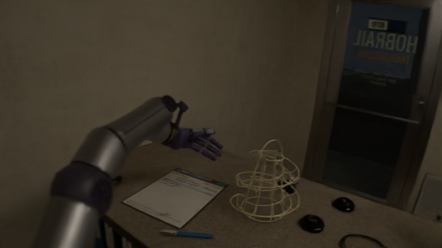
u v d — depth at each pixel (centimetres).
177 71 136.7
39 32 79.0
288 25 233.5
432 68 185.5
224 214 81.9
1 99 74.0
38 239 30.7
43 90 84.9
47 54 83.1
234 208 85.4
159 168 107.4
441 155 191.8
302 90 252.8
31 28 76.6
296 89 256.1
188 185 96.3
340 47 224.7
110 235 97.8
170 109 60.0
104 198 37.6
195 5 135.3
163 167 108.6
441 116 187.6
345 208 86.6
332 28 224.1
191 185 96.5
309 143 257.9
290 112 264.2
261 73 211.8
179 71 137.9
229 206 86.3
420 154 201.1
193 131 75.7
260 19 191.7
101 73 102.2
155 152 122.0
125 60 109.9
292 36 246.0
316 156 256.8
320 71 238.6
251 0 176.4
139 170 104.0
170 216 77.8
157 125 56.0
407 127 205.6
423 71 189.9
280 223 79.4
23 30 74.7
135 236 68.1
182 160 116.7
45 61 83.1
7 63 73.2
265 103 230.2
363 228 78.3
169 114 60.3
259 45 199.1
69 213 33.1
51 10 80.3
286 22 228.8
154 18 116.6
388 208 89.8
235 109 192.1
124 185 92.1
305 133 259.2
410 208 212.5
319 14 229.1
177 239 69.0
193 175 103.9
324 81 237.7
